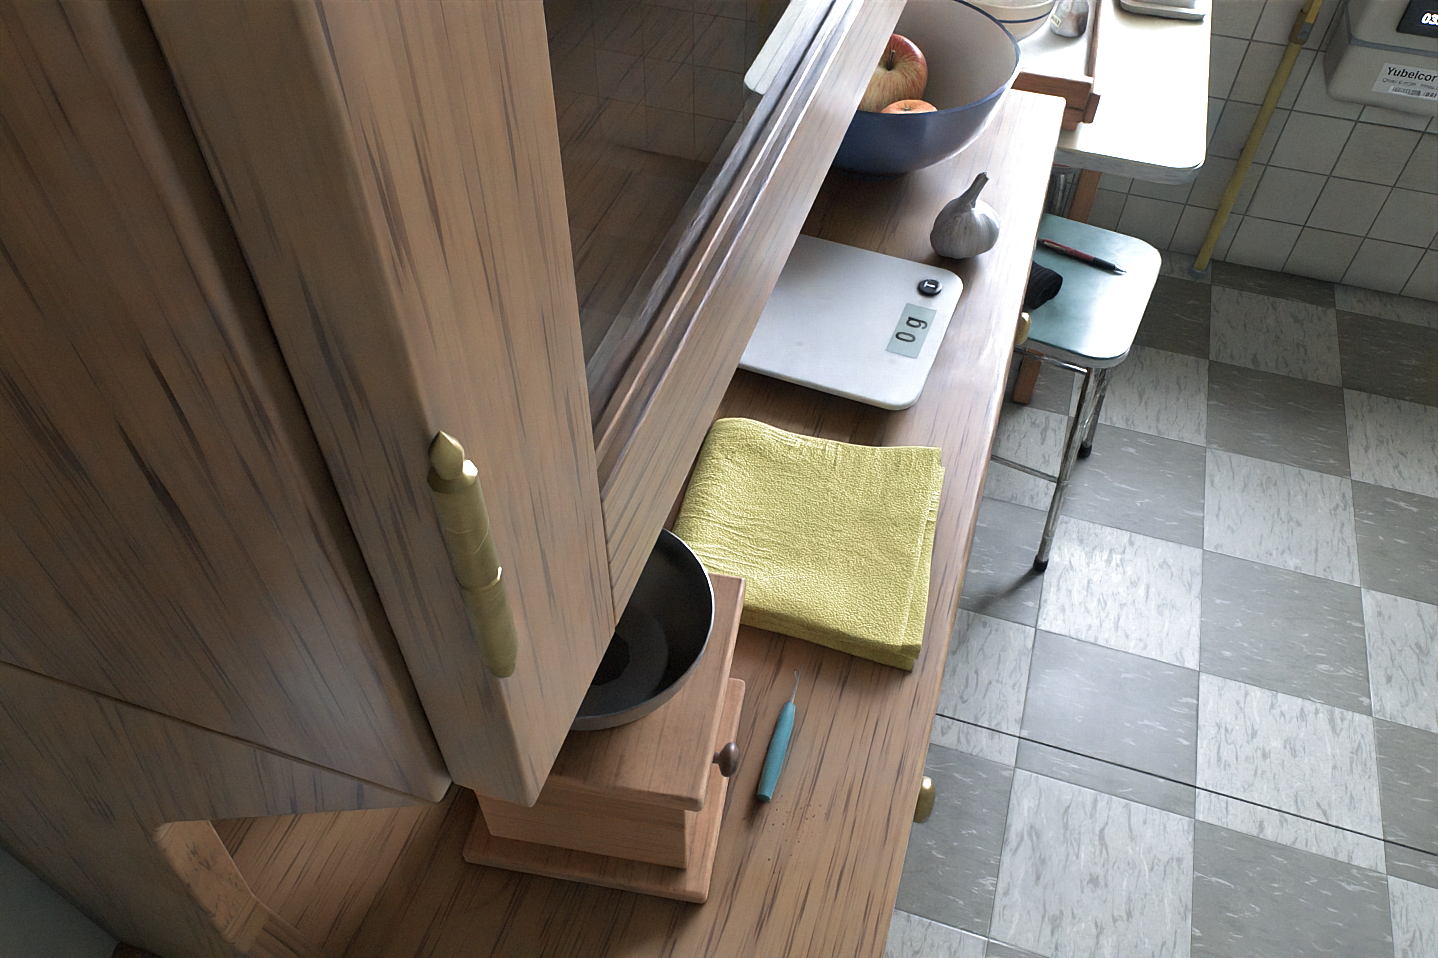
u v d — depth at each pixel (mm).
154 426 156
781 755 587
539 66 150
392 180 122
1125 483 1889
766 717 612
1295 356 2120
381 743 221
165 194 119
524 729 215
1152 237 2330
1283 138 2093
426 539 164
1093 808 1488
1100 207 2317
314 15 102
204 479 163
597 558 234
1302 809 1492
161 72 113
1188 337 2152
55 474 177
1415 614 1714
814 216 936
